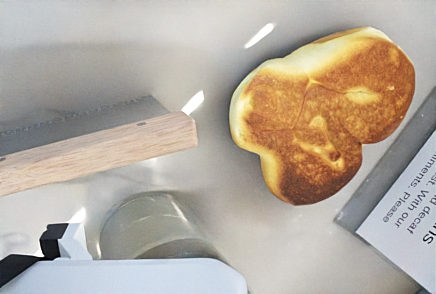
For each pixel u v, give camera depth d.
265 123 0.393
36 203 0.449
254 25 0.407
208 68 0.417
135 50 0.406
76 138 0.334
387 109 0.390
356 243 0.502
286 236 0.489
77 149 0.315
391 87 0.378
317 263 0.506
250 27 0.407
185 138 0.317
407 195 0.450
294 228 0.487
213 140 0.443
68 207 0.454
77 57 0.404
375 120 0.394
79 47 0.401
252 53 0.416
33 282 0.160
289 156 0.408
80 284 0.155
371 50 0.361
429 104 0.450
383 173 0.473
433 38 0.425
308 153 0.408
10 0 0.382
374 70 0.370
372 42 0.358
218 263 0.156
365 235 0.474
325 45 0.369
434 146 0.445
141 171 0.447
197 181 0.457
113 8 0.392
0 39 0.392
